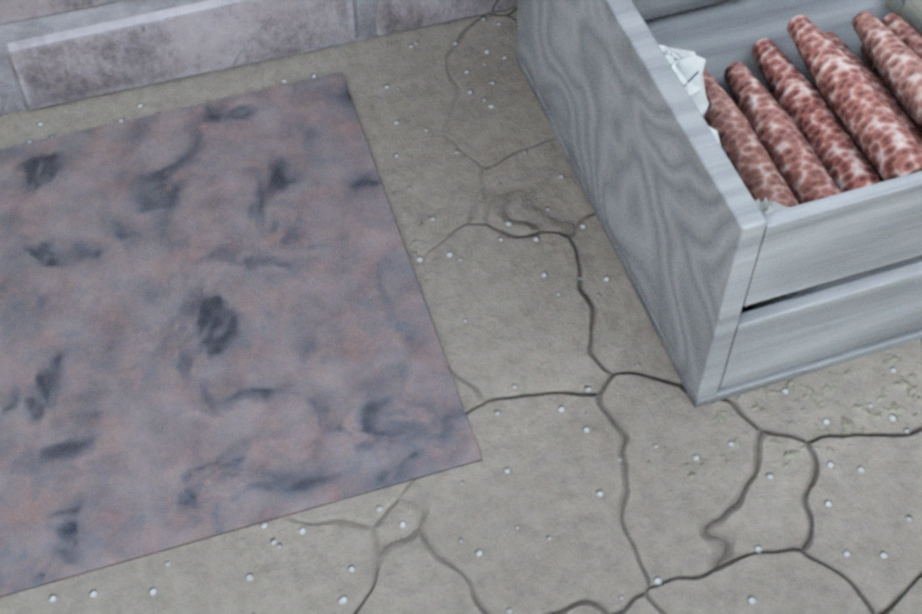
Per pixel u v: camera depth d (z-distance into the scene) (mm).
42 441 737
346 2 898
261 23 891
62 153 870
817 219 622
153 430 740
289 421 742
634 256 778
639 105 698
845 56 839
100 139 877
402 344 773
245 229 828
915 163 779
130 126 884
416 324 782
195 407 749
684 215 677
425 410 745
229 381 759
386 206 838
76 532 702
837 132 822
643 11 914
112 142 875
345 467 724
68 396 755
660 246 727
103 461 728
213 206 840
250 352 771
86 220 835
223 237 824
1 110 888
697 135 643
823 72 837
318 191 847
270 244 820
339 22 910
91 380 761
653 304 768
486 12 946
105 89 897
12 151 872
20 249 821
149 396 754
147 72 896
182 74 907
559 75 828
